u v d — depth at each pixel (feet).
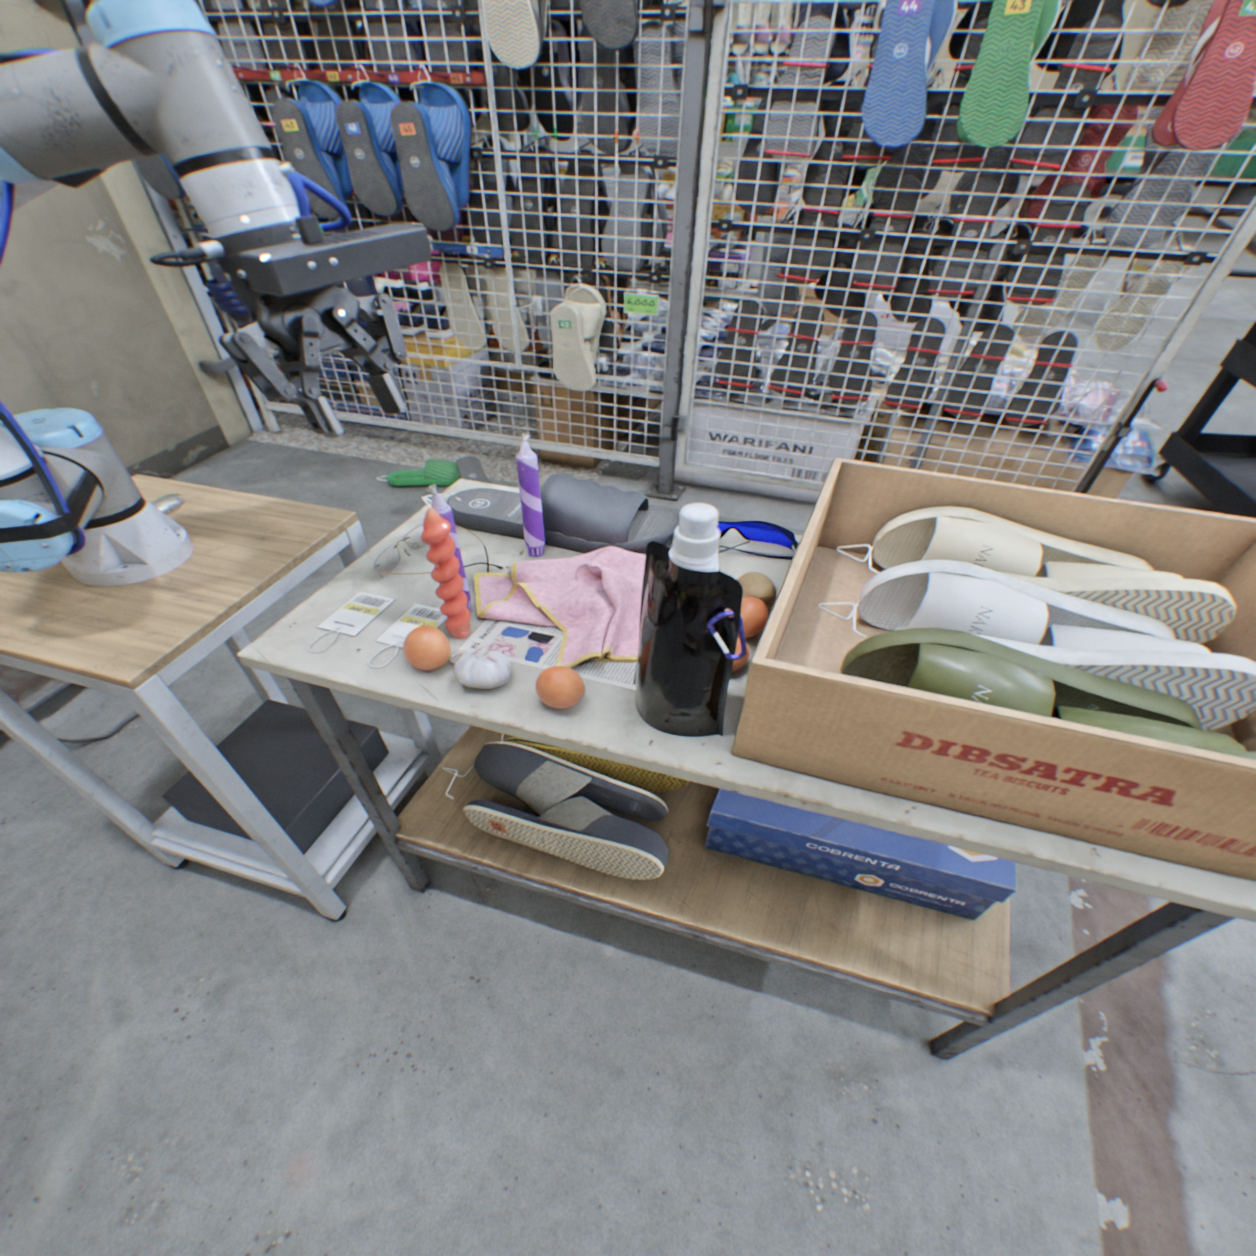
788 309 6.417
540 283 6.651
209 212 1.520
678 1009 3.626
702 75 4.987
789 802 1.983
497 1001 3.647
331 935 3.913
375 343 1.832
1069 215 4.980
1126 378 11.065
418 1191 3.025
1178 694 1.936
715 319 8.631
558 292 6.672
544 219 6.355
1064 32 4.596
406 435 9.083
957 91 4.694
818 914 3.241
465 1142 3.164
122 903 4.043
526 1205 2.992
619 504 2.821
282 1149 3.137
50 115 1.373
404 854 3.716
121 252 6.887
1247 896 1.722
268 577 2.670
